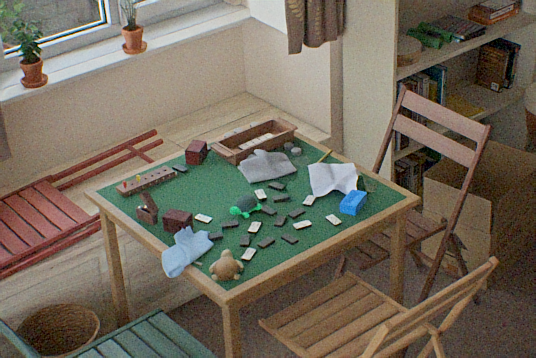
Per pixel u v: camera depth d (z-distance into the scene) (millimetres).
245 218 2892
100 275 3382
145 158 3646
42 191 3473
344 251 2876
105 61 3599
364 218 2867
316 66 3798
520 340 3452
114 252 3162
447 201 3632
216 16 3940
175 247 2773
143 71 3860
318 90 3843
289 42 3451
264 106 4114
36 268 3181
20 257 3169
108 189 3066
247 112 4073
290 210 2920
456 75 4272
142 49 3643
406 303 3656
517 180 3857
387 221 2958
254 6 3825
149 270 3518
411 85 3731
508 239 3711
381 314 2873
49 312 3254
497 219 3552
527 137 4288
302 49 3830
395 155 3735
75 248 3266
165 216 2824
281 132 3325
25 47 3347
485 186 3975
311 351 2745
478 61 4189
